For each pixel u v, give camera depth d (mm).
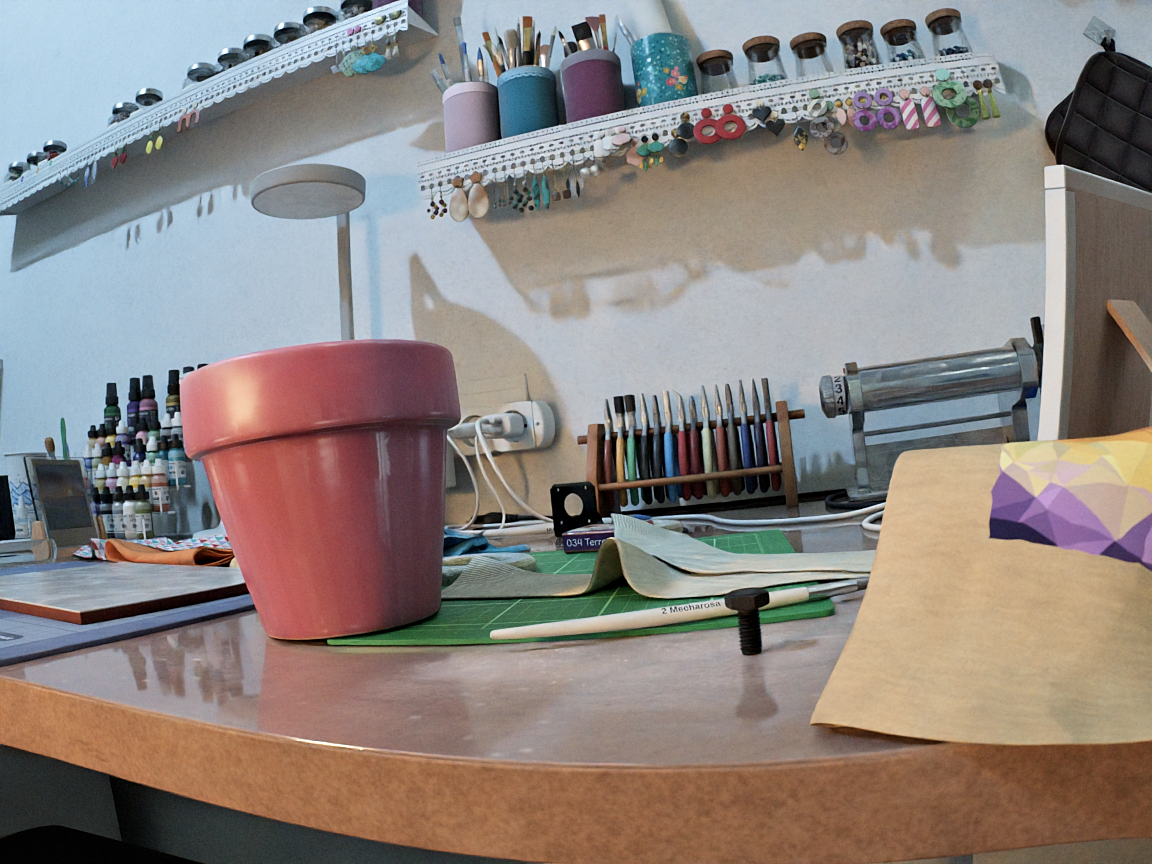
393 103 1104
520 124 939
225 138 1207
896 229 879
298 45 1052
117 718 218
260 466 314
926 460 216
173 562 631
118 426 1148
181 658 292
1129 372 416
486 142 965
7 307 1392
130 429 1116
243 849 1086
